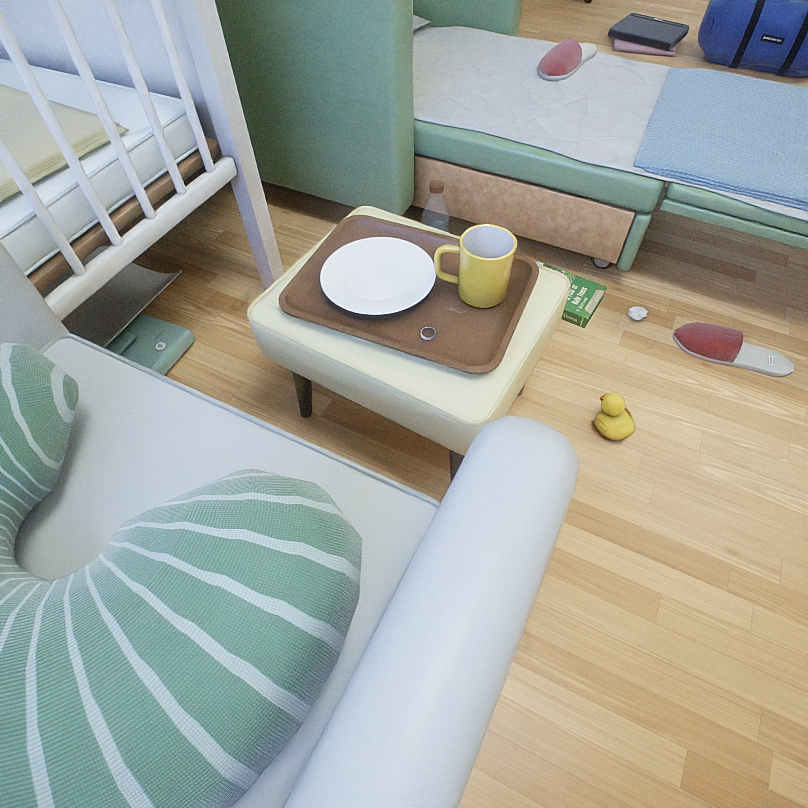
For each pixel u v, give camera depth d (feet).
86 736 0.895
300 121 3.869
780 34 5.835
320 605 1.098
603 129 3.747
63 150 2.219
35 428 1.417
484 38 4.727
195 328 3.935
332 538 1.184
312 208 4.791
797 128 3.659
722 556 2.853
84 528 1.521
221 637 0.998
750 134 3.613
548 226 3.977
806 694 2.449
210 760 0.933
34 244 2.377
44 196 2.391
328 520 1.201
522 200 3.915
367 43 3.202
